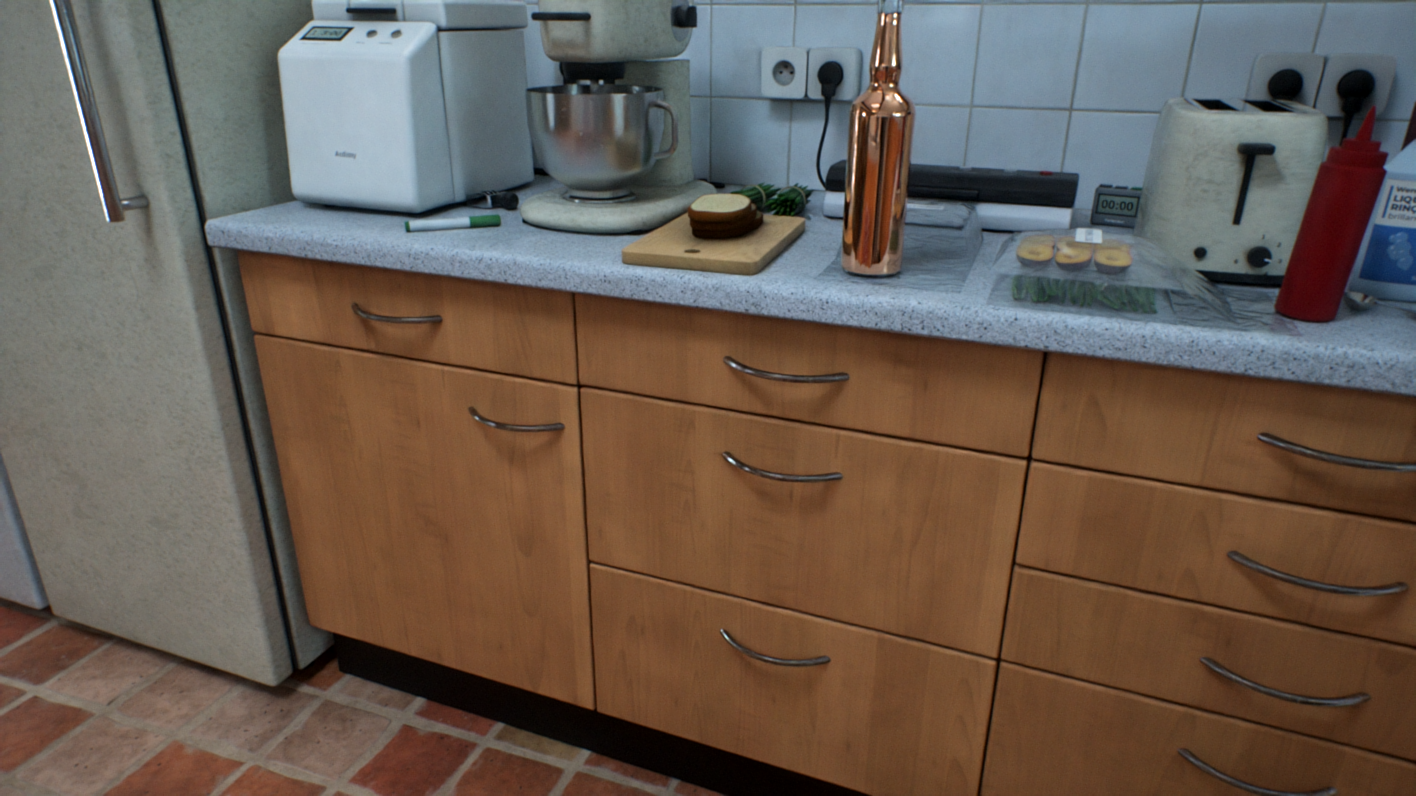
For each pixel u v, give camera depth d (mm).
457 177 1479
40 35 1335
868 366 1107
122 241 1426
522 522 1415
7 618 1972
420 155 1390
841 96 1546
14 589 1928
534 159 1858
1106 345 961
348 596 1638
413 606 1581
